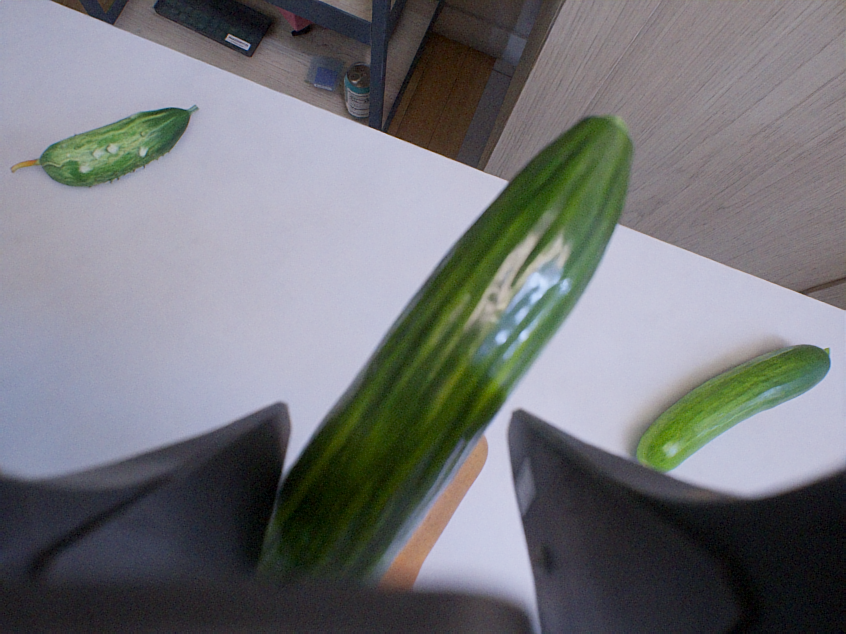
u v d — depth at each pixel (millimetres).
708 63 496
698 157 613
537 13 1258
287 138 418
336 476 125
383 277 404
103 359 370
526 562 374
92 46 415
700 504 59
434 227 417
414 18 1238
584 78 554
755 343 427
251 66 1168
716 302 430
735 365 421
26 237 381
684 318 424
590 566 88
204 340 380
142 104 410
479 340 122
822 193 597
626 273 427
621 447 398
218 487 94
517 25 1310
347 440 127
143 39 421
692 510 61
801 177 586
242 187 406
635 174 682
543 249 122
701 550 59
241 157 411
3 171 389
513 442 139
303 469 132
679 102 549
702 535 59
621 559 77
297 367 383
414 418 124
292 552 126
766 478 405
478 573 369
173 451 88
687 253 436
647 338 418
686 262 434
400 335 130
